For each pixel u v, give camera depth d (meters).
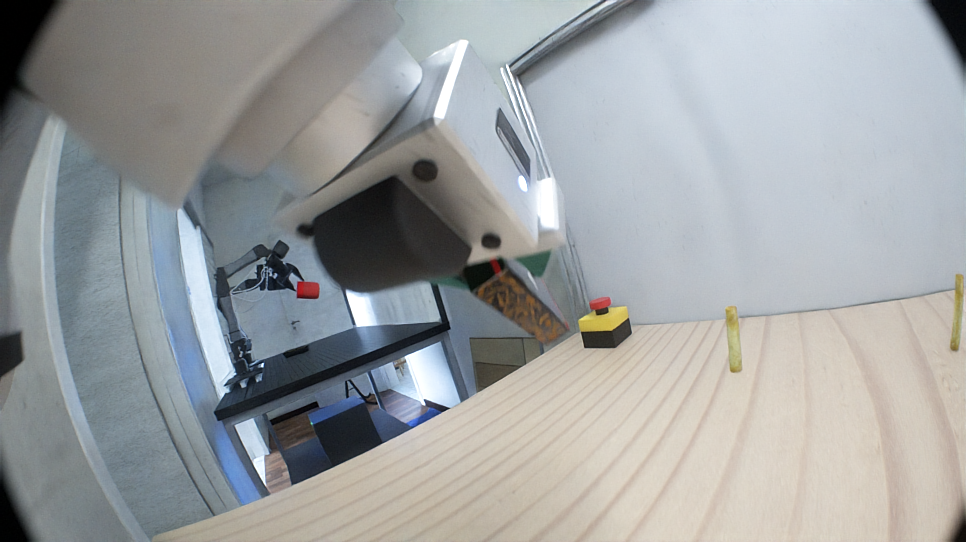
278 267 1.310
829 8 0.147
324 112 0.059
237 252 3.082
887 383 0.133
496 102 0.091
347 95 0.059
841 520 0.077
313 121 0.059
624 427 0.302
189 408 0.937
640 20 0.409
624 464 0.246
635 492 0.208
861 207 0.246
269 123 0.051
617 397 0.369
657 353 0.450
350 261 0.086
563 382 0.466
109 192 0.684
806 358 0.255
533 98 0.639
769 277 0.395
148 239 0.872
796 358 0.267
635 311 0.612
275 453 2.315
